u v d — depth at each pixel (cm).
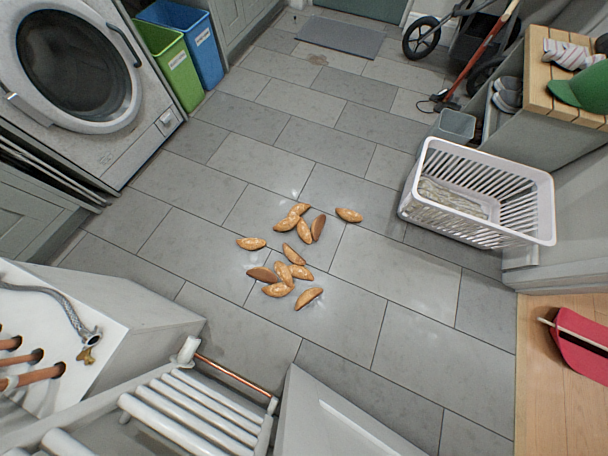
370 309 89.5
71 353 44.2
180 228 102.5
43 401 41.0
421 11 156.9
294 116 133.6
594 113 72.4
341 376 80.0
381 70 153.4
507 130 85.5
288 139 126.0
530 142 85.9
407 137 128.2
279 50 160.8
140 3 130.9
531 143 86.0
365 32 170.9
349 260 97.7
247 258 97.2
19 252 82.1
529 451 72.6
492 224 78.6
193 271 94.5
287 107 136.7
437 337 85.8
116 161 101.6
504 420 75.7
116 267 94.6
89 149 89.6
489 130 99.8
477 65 157.6
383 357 82.7
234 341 83.9
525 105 75.9
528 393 79.0
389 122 132.9
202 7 117.8
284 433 35.6
